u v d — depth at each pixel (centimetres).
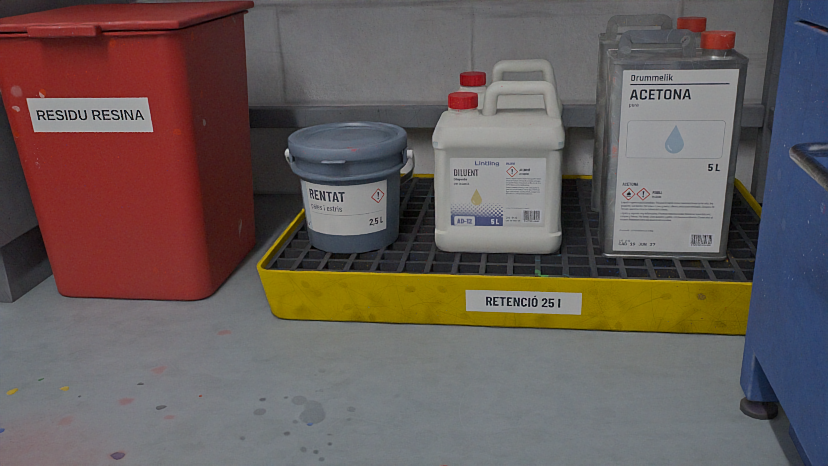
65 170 119.6
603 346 108.4
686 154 109.1
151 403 98.9
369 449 88.5
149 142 115.9
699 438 88.4
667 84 106.1
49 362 109.5
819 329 65.8
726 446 86.9
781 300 75.8
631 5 152.9
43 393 102.0
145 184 118.7
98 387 102.9
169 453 89.1
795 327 71.7
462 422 92.8
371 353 108.8
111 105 114.3
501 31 158.0
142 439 91.8
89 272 126.4
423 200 146.1
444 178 115.5
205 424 94.2
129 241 123.1
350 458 87.1
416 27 160.0
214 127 124.5
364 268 118.4
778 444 86.9
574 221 131.4
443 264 116.4
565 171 166.6
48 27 107.9
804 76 70.6
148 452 89.4
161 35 109.3
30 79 114.5
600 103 128.6
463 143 112.9
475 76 133.0
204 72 119.3
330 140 120.4
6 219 124.5
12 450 90.7
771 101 146.9
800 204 71.0
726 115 106.5
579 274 114.0
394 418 94.0
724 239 112.8
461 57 160.9
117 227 122.4
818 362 65.9
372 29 161.4
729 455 85.4
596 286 108.8
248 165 141.0
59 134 117.4
